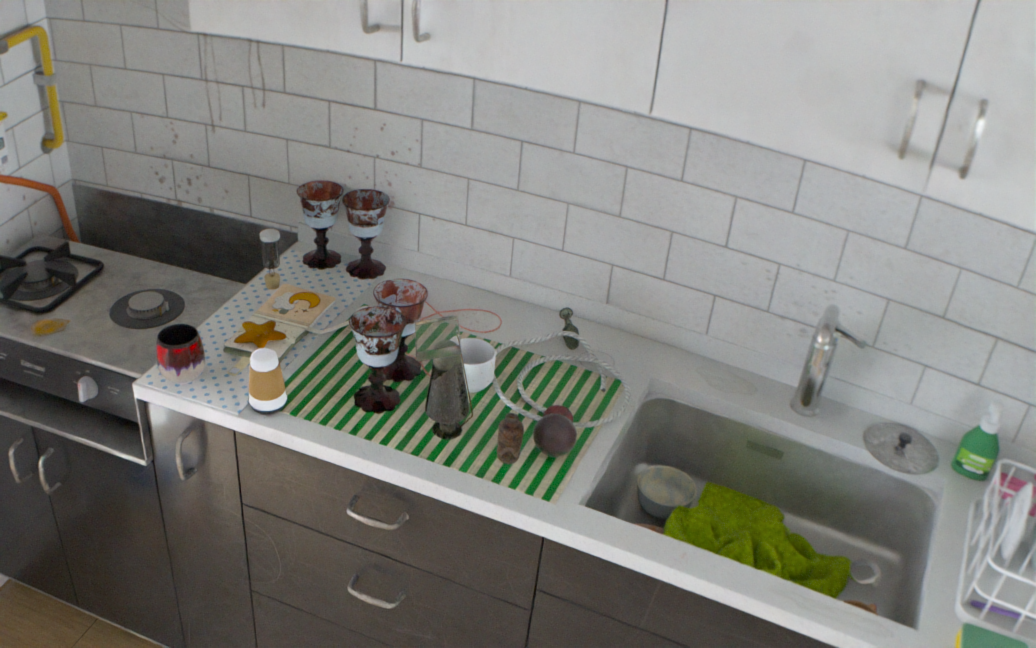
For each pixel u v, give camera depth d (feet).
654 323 6.493
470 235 6.724
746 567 5.273
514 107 5.958
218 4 5.222
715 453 6.452
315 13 5.022
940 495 5.755
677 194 5.849
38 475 7.548
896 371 5.884
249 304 6.824
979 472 5.694
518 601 6.064
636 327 6.577
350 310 6.782
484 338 6.559
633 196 5.994
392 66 6.129
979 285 5.272
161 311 6.960
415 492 5.878
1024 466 5.248
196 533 7.099
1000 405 5.424
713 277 6.097
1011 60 3.630
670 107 4.535
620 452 6.194
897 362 5.843
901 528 6.097
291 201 7.195
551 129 5.946
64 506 7.653
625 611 5.709
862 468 5.991
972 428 5.839
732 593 5.174
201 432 6.391
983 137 3.903
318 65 6.350
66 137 7.700
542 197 6.290
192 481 6.749
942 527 5.485
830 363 5.838
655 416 6.462
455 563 6.105
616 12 4.340
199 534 7.091
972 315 5.407
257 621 7.444
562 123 5.887
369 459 5.805
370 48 5.031
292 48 6.343
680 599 5.459
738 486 6.523
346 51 5.102
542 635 6.155
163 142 7.331
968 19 3.613
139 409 6.456
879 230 5.376
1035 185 3.914
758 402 6.178
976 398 5.717
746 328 6.215
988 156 3.945
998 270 5.158
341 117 6.546
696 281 6.172
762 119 4.360
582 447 5.865
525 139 6.071
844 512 6.247
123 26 6.768
